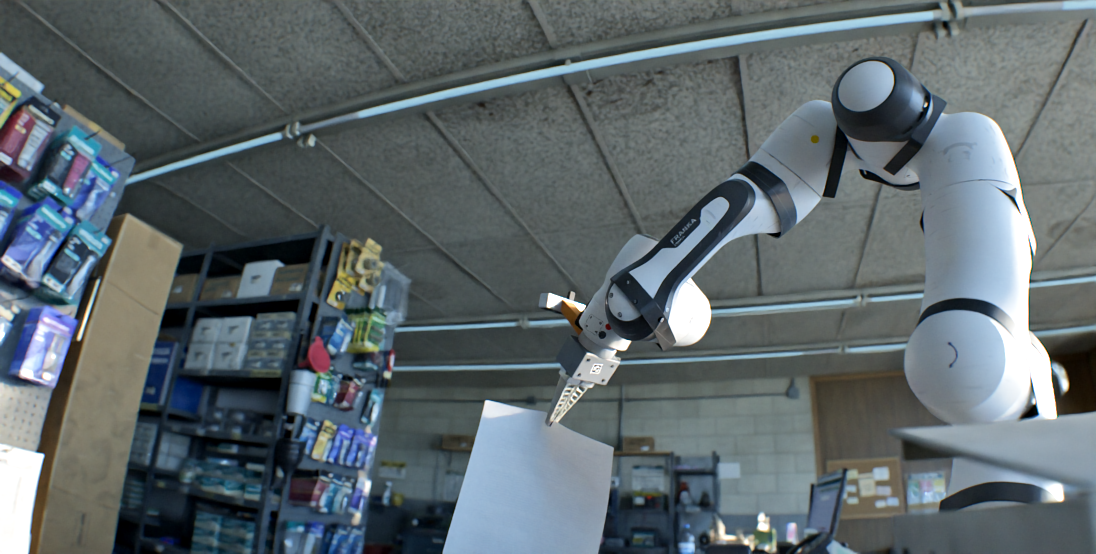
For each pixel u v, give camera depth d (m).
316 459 2.438
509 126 2.270
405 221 3.050
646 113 2.162
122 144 1.631
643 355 5.143
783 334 4.553
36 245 1.177
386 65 1.952
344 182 2.698
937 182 0.564
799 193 0.714
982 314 0.442
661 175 2.546
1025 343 0.441
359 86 2.061
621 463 6.032
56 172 1.264
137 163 2.537
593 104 2.128
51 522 1.275
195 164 2.462
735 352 4.901
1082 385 4.844
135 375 1.667
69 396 1.419
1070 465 0.159
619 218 2.925
